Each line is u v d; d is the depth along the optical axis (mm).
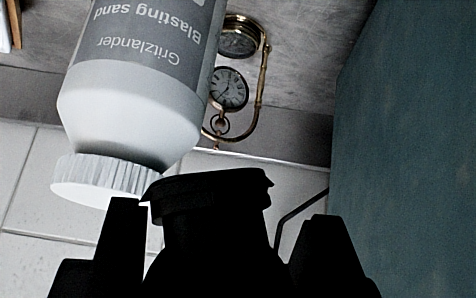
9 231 490
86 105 222
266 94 528
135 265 65
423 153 200
